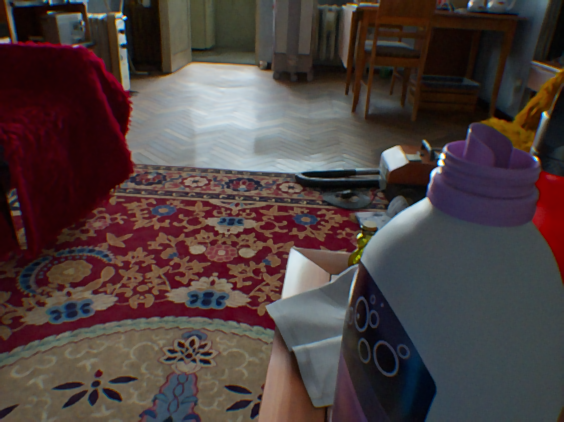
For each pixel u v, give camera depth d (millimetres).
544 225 331
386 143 2778
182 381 1034
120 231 1642
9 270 1391
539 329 205
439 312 213
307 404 387
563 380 207
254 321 1233
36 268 1408
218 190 2010
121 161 1775
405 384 227
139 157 2360
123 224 1690
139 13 4514
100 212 1769
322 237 1670
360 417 267
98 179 1730
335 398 319
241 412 966
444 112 3606
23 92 1554
